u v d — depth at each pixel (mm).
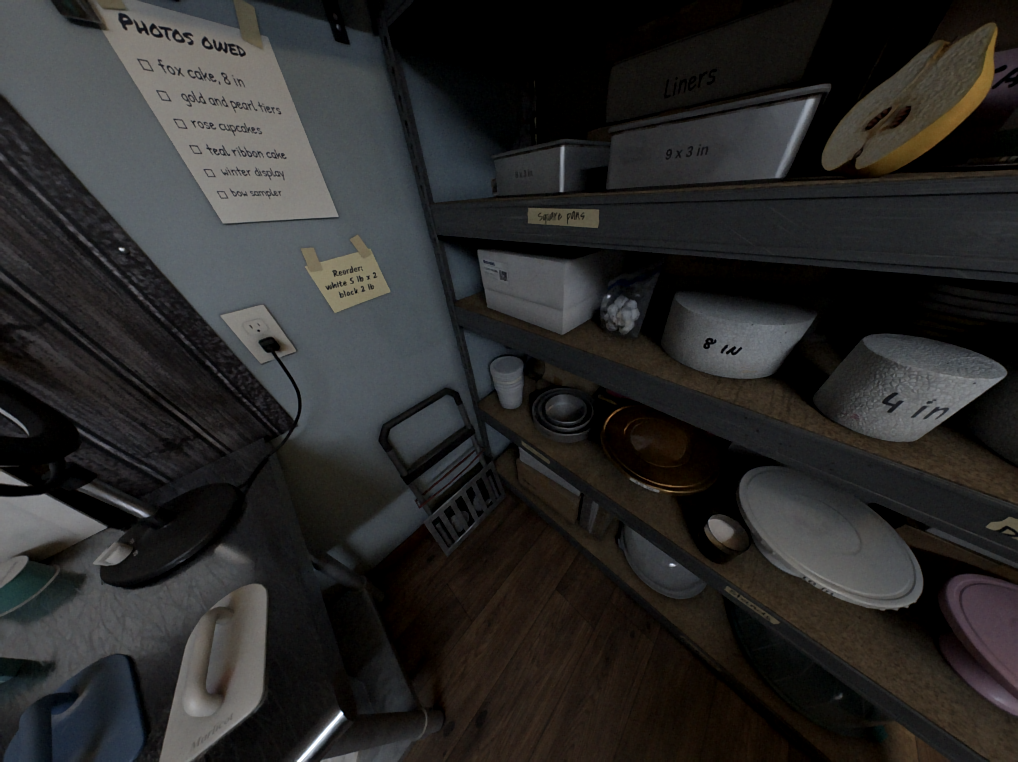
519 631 943
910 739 651
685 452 714
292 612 332
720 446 813
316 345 625
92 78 335
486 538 1203
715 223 300
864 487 324
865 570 467
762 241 281
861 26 405
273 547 398
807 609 528
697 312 417
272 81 436
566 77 694
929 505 292
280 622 325
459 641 932
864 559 480
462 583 1071
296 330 586
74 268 371
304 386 638
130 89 355
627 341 553
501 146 780
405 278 719
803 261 268
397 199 634
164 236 417
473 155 729
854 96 436
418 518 1152
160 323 444
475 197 780
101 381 422
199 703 254
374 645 781
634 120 550
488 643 923
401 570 1123
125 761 246
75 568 392
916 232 217
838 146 264
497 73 694
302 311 581
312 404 667
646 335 569
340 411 725
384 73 533
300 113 472
